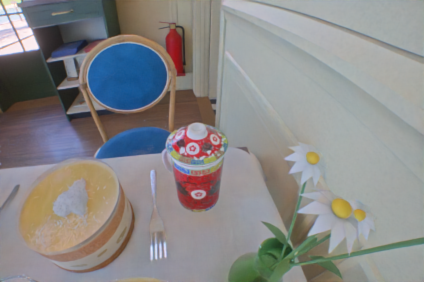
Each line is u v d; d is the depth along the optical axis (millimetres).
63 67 1633
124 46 713
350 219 56
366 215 92
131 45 719
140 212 317
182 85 2192
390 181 180
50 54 1411
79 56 1407
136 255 265
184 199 305
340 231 52
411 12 137
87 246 206
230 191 353
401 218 167
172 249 275
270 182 520
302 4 284
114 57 717
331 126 272
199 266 258
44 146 1497
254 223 305
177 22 1745
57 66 1528
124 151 788
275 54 406
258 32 455
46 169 367
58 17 1161
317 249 318
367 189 213
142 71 774
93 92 770
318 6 250
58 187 259
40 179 349
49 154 1429
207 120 1791
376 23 171
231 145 888
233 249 277
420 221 148
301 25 288
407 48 146
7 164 1325
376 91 170
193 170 249
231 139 878
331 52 224
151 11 1642
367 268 202
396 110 151
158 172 379
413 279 153
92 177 276
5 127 1697
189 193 286
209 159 242
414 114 135
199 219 312
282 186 455
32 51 1762
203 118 1813
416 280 150
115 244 249
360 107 208
